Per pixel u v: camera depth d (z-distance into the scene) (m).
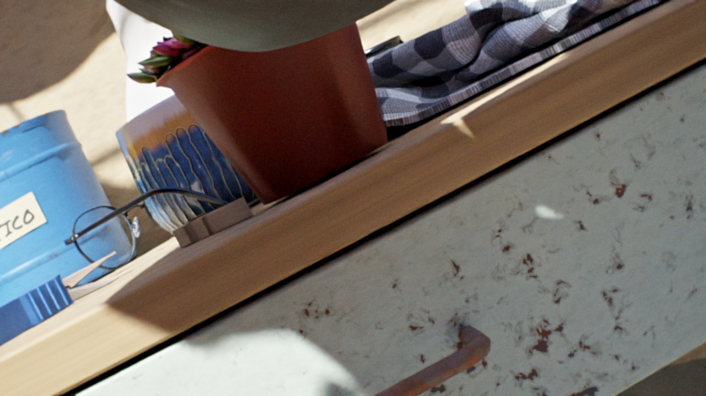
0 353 0.463
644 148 0.459
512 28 0.591
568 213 0.457
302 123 0.488
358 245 0.458
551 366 0.458
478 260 0.453
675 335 0.463
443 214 0.451
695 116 0.462
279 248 0.442
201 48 0.487
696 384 0.970
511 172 0.454
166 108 0.632
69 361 0.434
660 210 0.461
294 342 0.446
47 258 0.752
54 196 0.762
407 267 0.450
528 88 0.451
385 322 0.450
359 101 0.501
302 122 0.488
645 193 0.460
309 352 0.447
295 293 0.446
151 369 0.441
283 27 0.239
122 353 0.437
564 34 0.590
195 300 0.439
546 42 0.596
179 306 0.438
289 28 0.241
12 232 0.747
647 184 0.460
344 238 0.444
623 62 0.455
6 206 0.747
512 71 0.573
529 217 0.455
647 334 0.462
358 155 0.499
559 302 0.457
